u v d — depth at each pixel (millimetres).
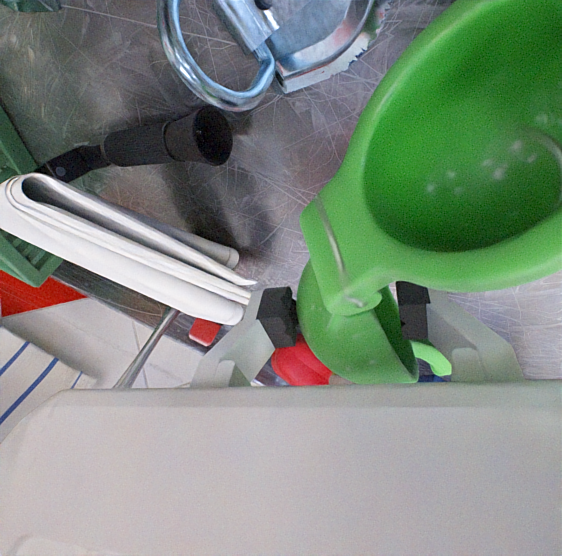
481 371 78
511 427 61
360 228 78
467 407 66
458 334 89
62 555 73
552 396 63
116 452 85
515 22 62
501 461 58
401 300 103
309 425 74
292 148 215
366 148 82
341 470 66
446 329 94
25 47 237
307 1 140
